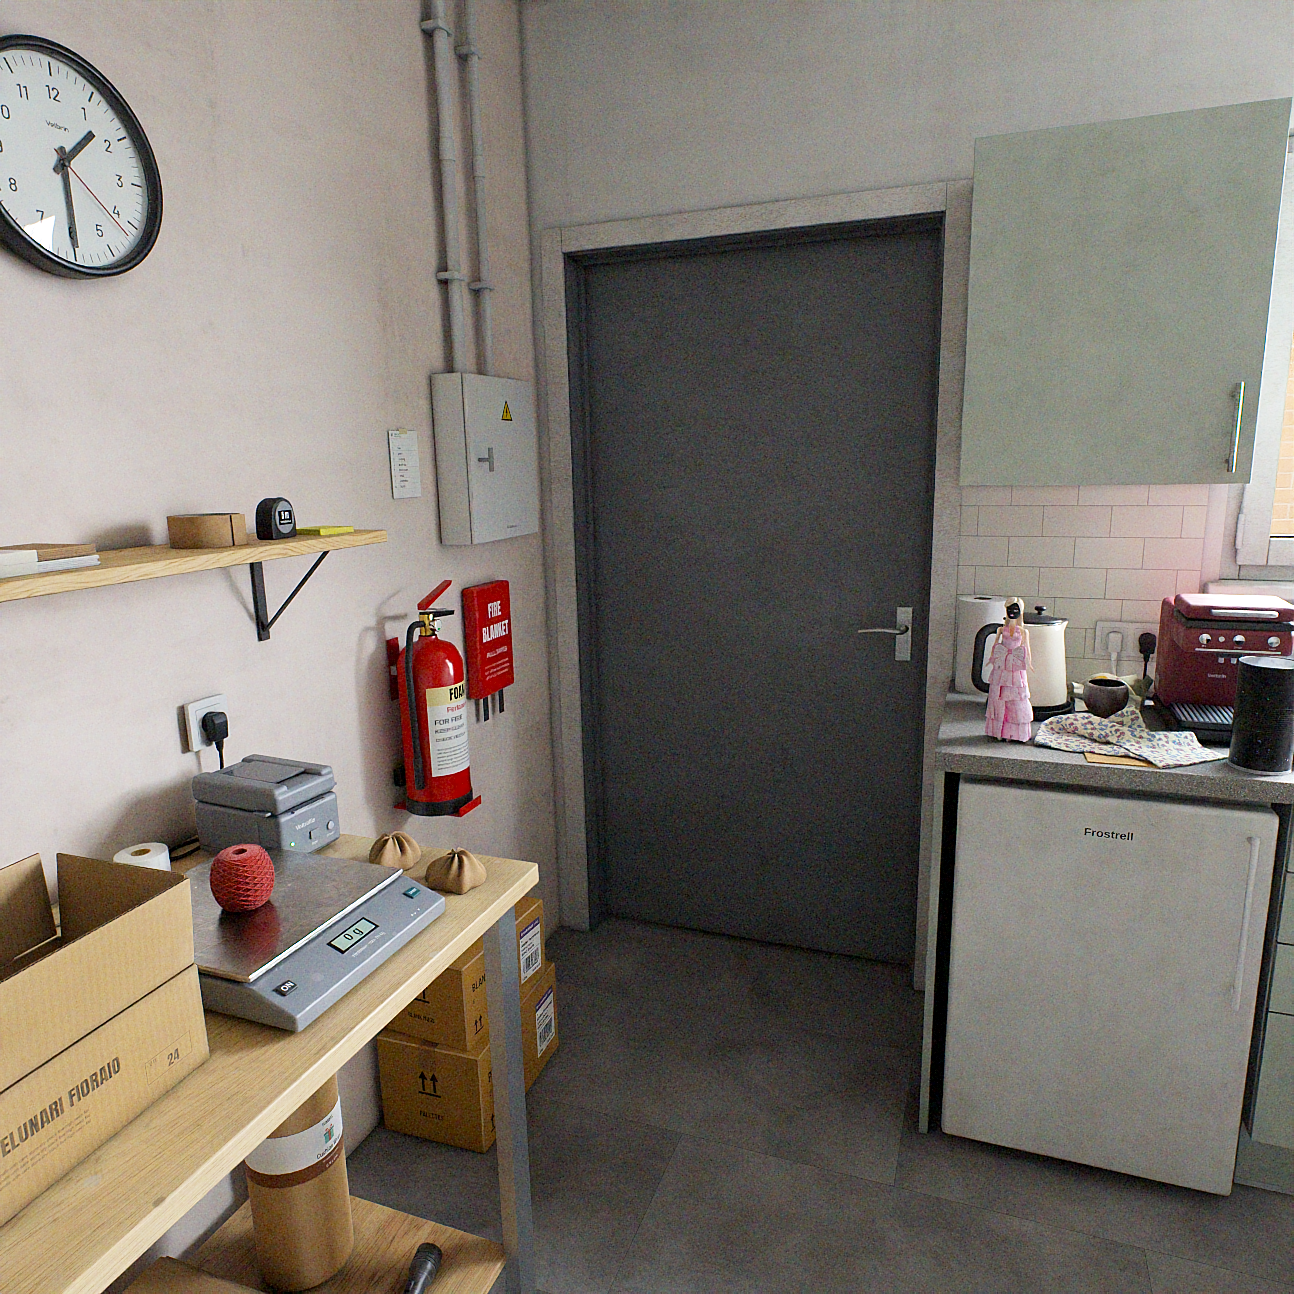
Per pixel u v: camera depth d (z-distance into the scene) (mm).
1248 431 1783
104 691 1400
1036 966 1840
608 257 2563
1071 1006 1831
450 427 2156
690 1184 1918
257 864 1172
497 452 2269
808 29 2207
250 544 1433
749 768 2754
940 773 1871
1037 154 1816
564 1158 1997
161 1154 844
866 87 2188
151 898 887
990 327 1908
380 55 1924
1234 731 1692
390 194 1980
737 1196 1884
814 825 2716
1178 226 1757
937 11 2104
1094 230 1807
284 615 1750
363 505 1951
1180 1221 1796
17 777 1280
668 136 2374
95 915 993
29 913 984
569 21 2404
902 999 2547
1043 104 2067
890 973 2675
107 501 1388
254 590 1675
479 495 2201
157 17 1422
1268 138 1681
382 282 1971
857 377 2421
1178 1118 1800
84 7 1310
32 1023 779
